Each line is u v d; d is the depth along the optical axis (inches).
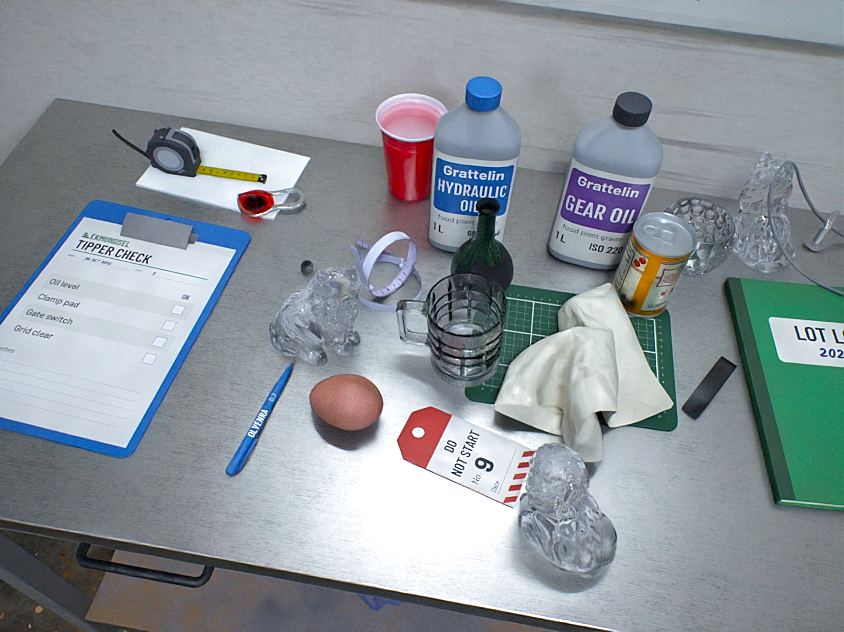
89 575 58.78
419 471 28.23
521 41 33.73
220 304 32.79
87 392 29.44
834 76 32.61
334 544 26.28
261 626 49.80
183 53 37.51
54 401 29.10
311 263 34.00
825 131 34.96
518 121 37.45
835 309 33.84
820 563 26.82
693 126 35.95
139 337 31.24
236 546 26.05
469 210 32.91
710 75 33.55
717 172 38.00
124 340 31.10
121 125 40.14
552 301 33.81
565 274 35.04
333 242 35.53
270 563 25.74
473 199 32.31
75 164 37.99
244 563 25.74
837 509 28.14
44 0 36.33
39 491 26.94
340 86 37.53
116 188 37.05
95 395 29.37
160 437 28.55
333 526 26.69
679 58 33.12
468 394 30.41
